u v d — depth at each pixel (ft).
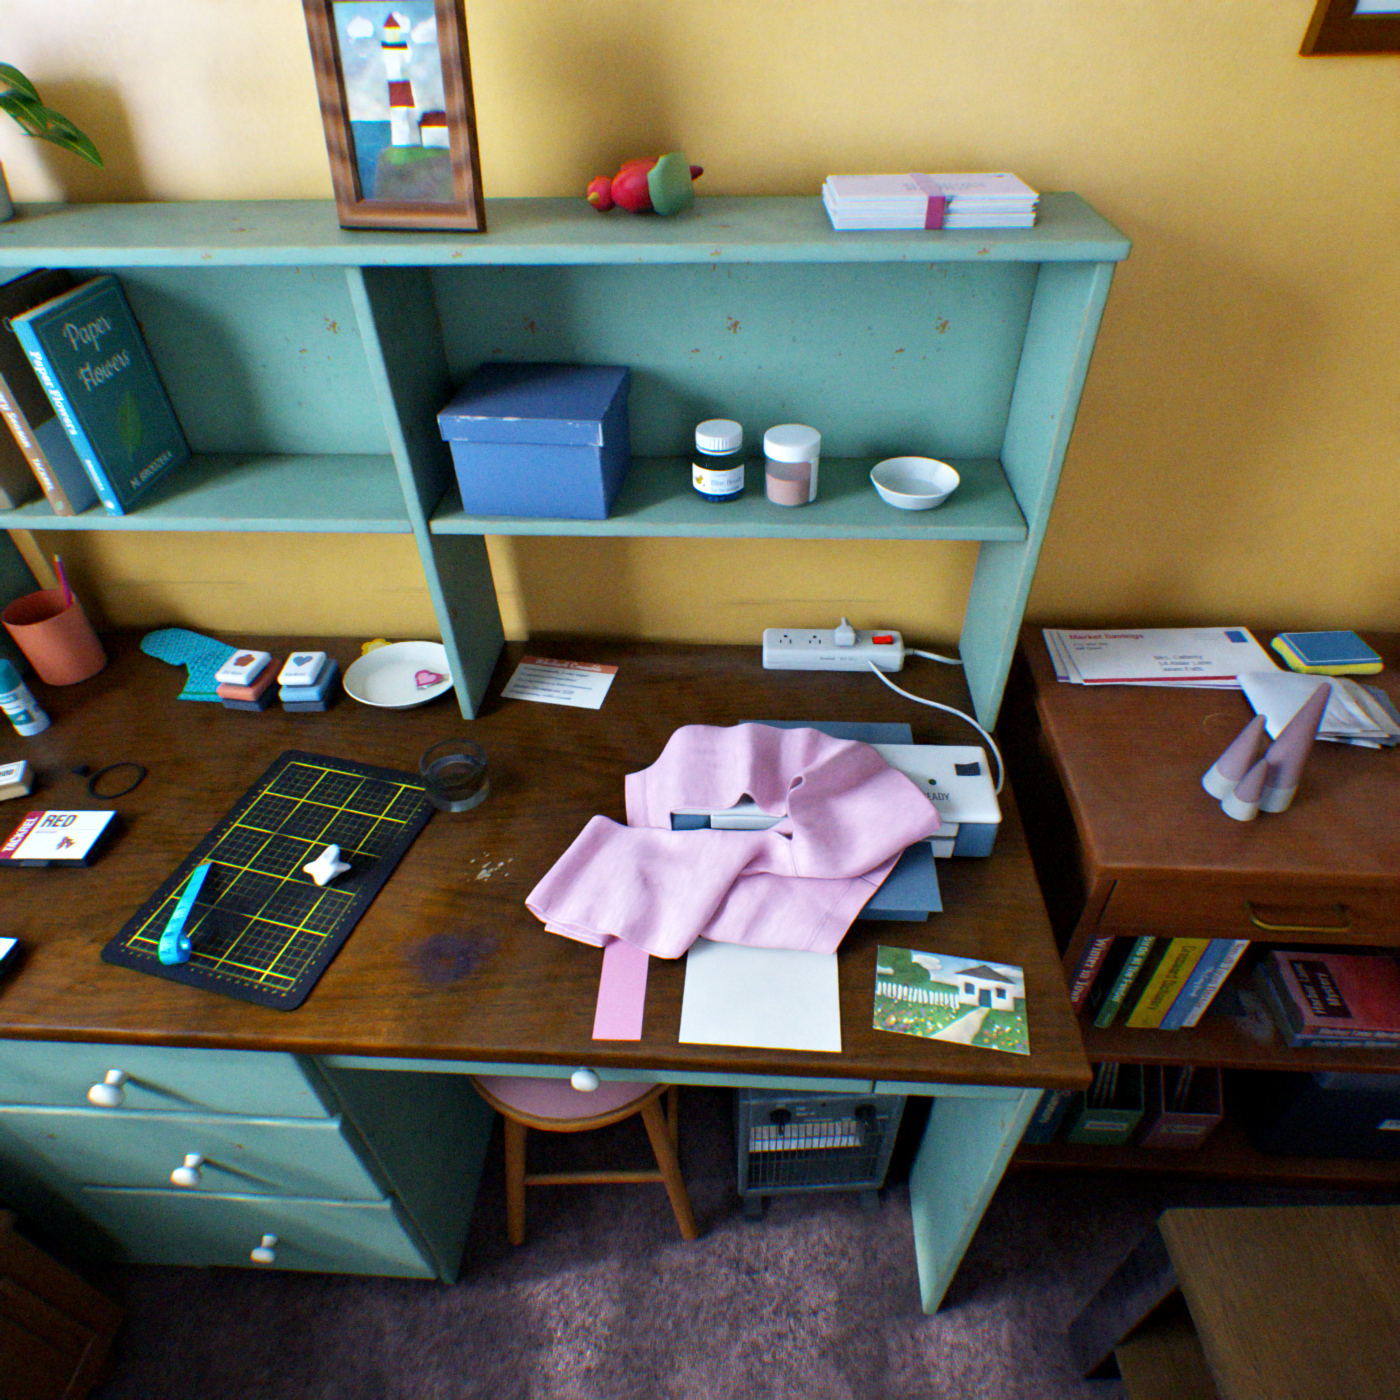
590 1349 4.063
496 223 2.591
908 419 3.227
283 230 2.579
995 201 2.399
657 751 3.449
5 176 2.725
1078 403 2.622
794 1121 3.935
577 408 2.841
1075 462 3.426
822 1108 3.865
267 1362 4.051
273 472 3.336
